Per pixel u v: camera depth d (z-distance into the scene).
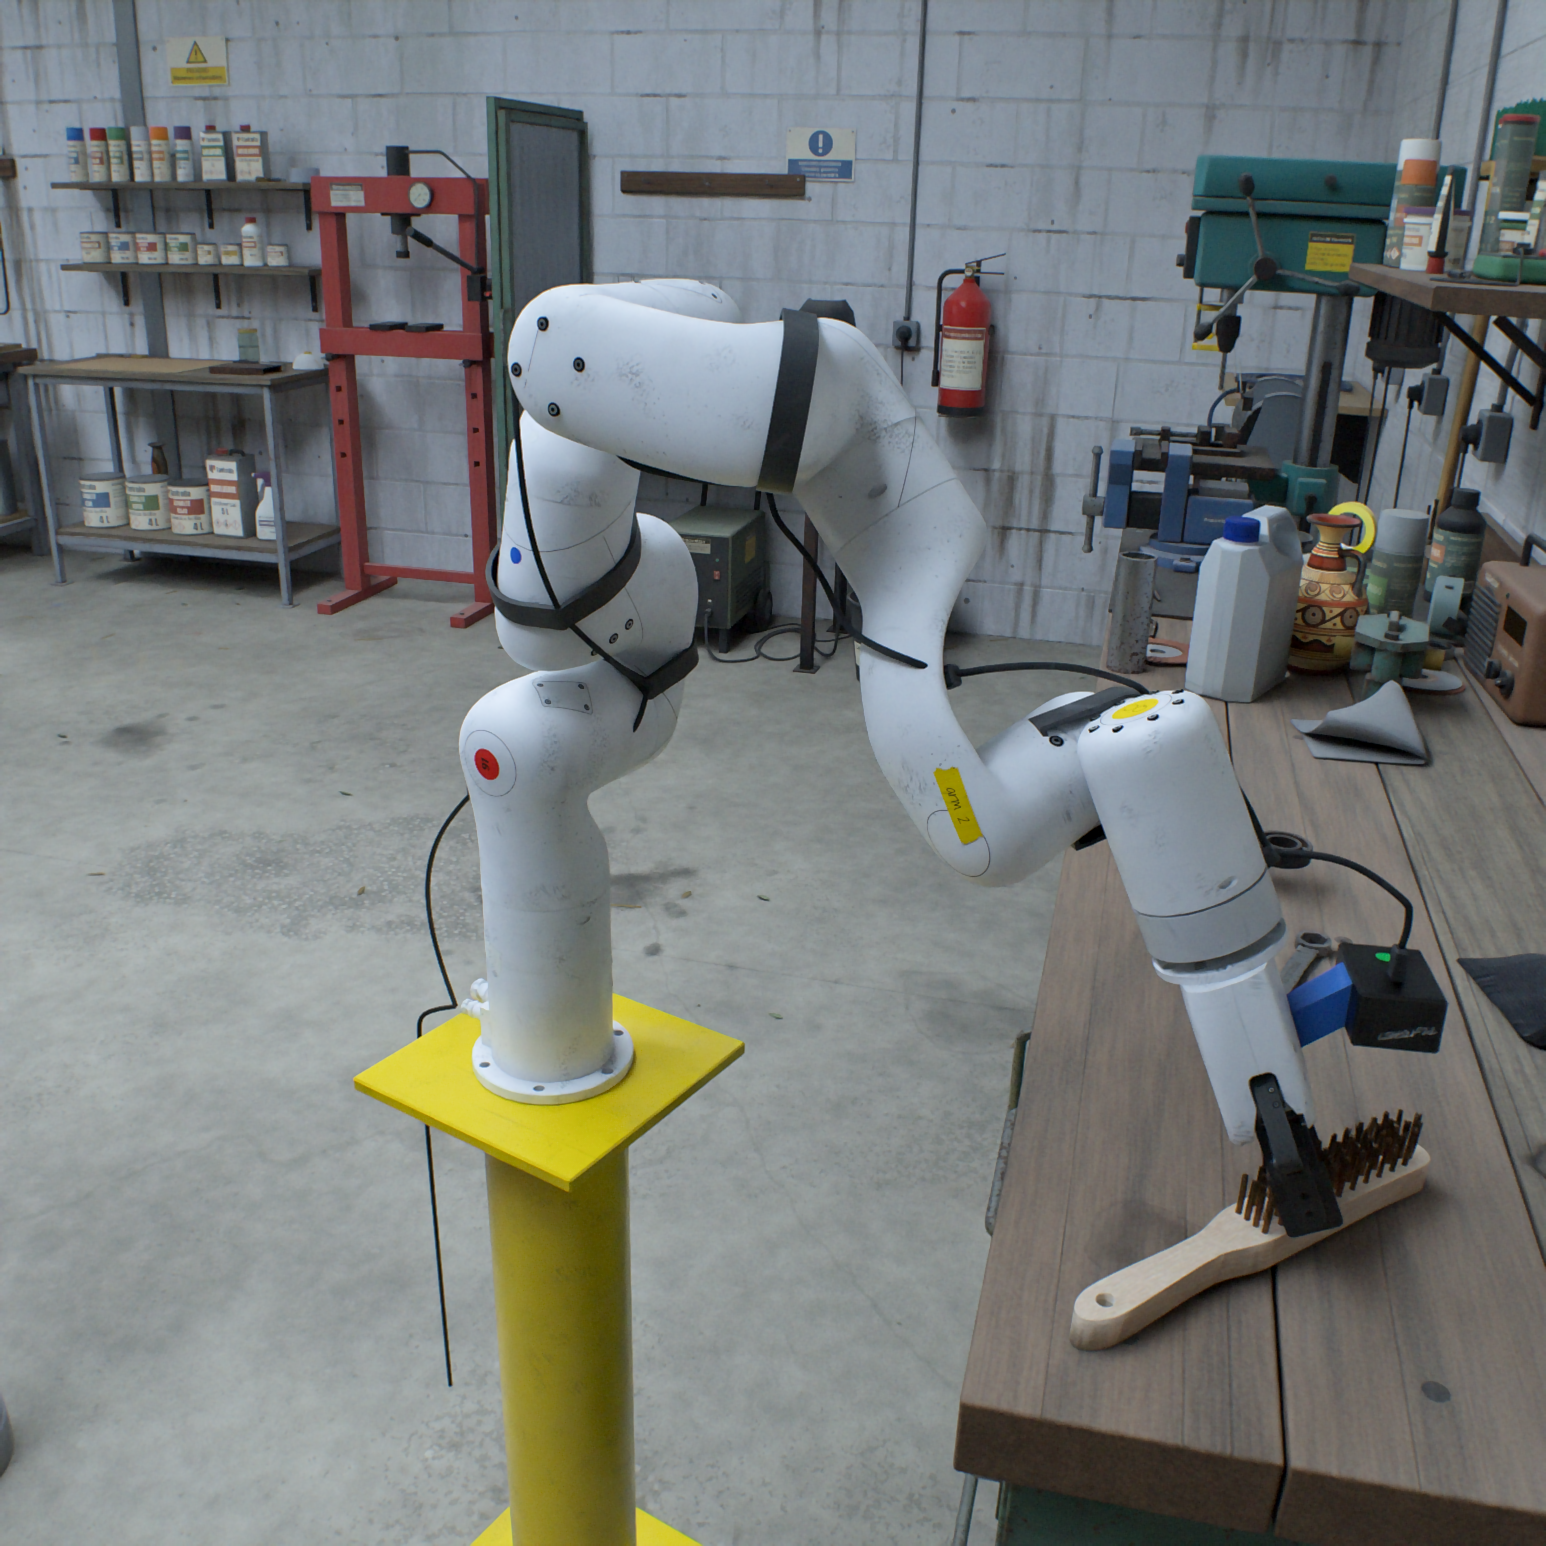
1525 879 1.310
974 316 4.703
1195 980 0.764
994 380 4.914
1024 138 4.617
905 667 0.774
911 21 4.576
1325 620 1.831
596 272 5.128
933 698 0.763
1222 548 1.710
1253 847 0.755
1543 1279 0.807
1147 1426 0.703
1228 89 4.415
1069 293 4.754
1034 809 0.768
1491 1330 0.768
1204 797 0.734
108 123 5.388
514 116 4.345
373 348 5.058
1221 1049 0.757
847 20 4.622
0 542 6.206
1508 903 1.262
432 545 5.677
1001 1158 1.071
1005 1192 0.874
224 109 5.253
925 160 4.717
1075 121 4.560
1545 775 1.564
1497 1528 0.664
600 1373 1.194
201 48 5.186
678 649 1.056
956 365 4.767
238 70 5.188
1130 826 0.747
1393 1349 0.755
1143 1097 0.972
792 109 4.763
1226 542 1.714
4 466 5.830
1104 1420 0.707
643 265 5.076
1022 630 5.200
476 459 5.136
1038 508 5.031
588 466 0.902
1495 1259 0.823
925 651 0.770
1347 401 3.942
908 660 0.768
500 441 4.677
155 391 5.729
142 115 5.327
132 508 5.501
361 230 5.293
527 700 0.988
